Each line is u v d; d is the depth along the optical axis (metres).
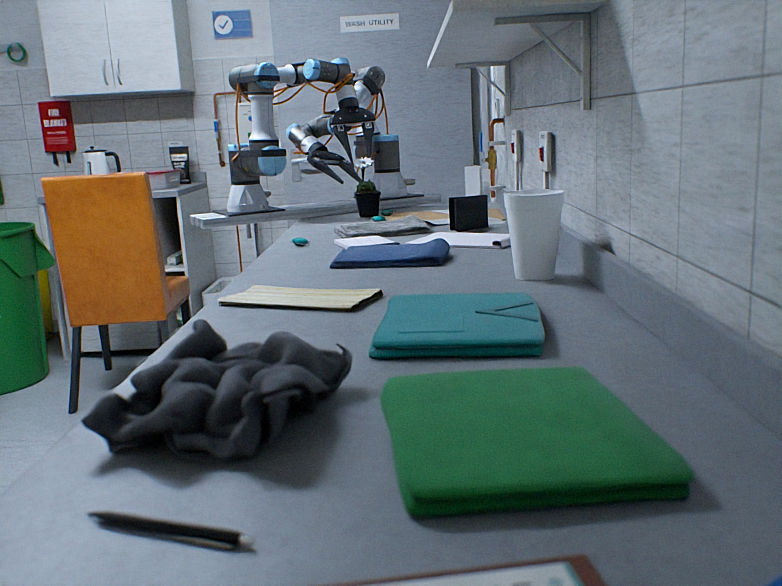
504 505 0.540
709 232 0.823
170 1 4.042
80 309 3.389
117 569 0.498
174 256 4.196
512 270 1.409
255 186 2.351
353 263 1.523
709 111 0.807
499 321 0.972
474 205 1.950
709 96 0.806
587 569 0.465
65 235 3.269
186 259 4.057
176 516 0.564
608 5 1.175
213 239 4.623
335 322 1.101
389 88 3.559
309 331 1.059
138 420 0.663
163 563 0.503
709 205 0.819
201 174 4.516
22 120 4.483
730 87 0.753
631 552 0.487
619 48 1.127
